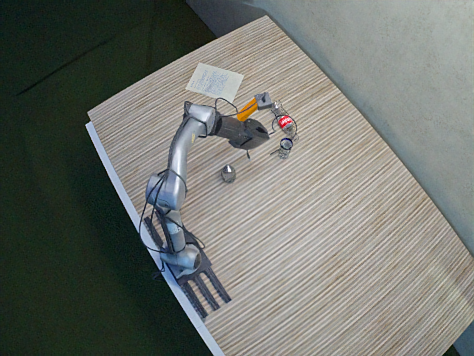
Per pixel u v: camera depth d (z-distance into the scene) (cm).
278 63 139.0
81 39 249.8
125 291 168.5
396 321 96.8
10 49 249.5
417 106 103.4
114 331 159.0
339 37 121.5
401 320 96.8
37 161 199.8
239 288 102.9
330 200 114.8
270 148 123.0
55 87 224.1
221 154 122.0
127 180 117.8
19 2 276.8
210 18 230.3
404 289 101.2
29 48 248.6
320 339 95.6
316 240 109.1
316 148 123.0
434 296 99.5
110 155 121.9
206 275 104.6
